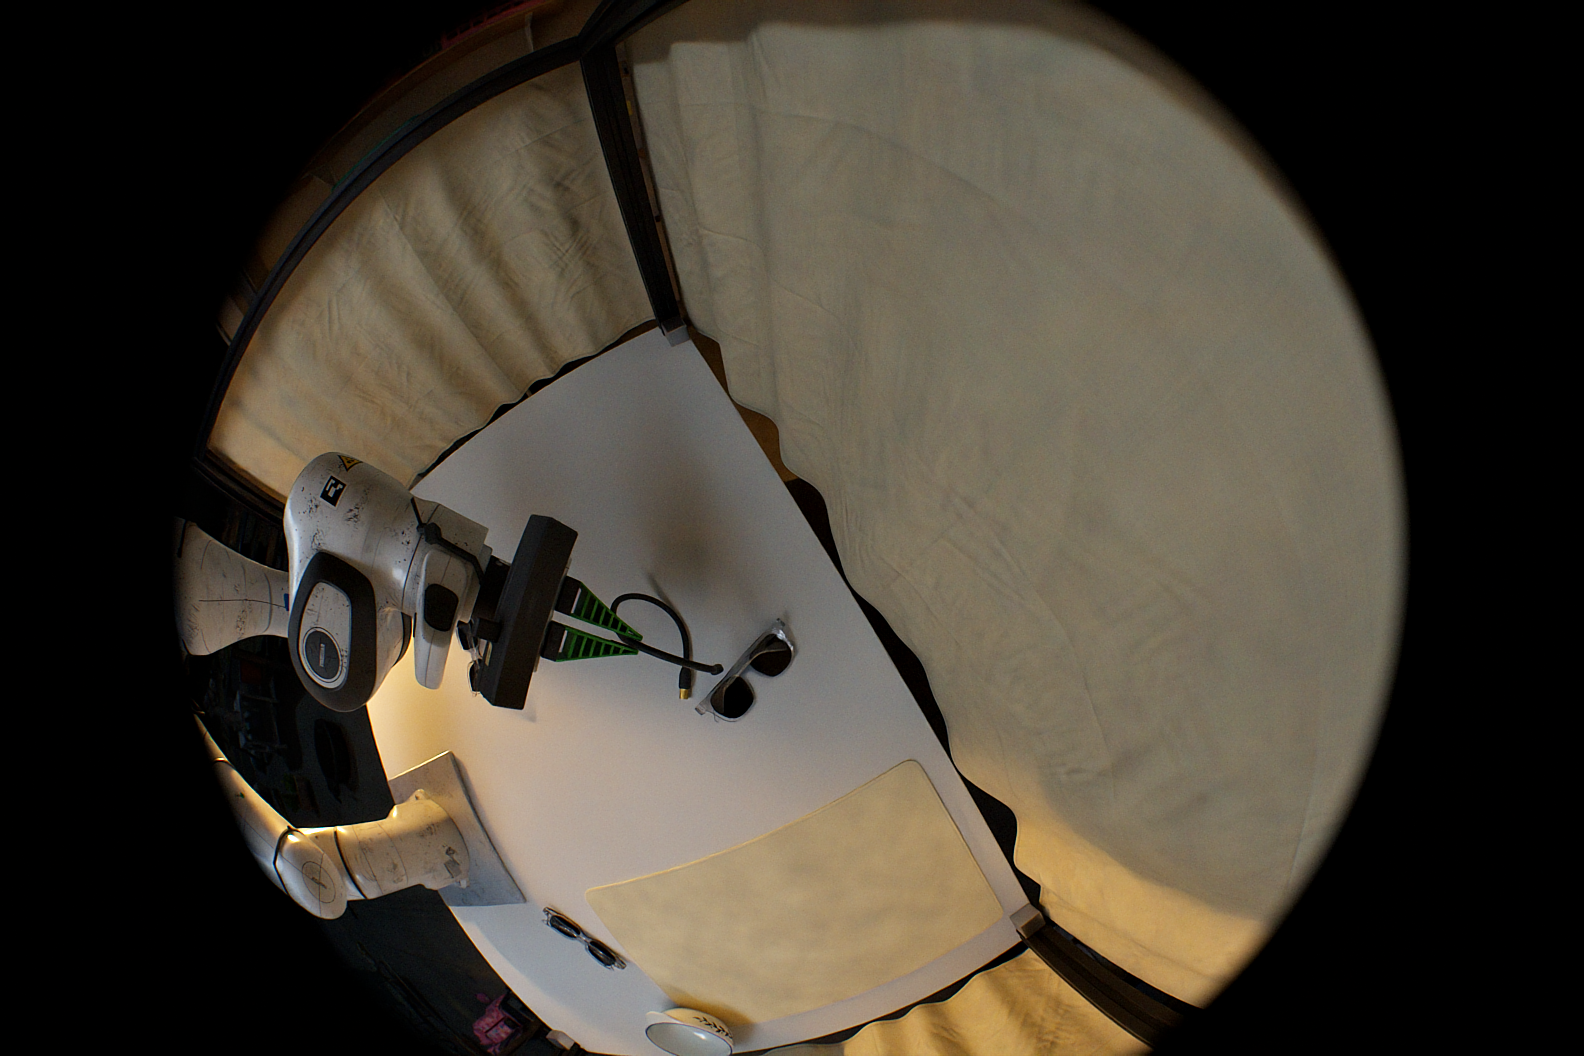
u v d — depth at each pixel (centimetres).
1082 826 17.3
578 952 28.6
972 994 23.6
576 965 27.3
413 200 16.4
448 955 56.0
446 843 29.2
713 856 36.1
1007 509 17.0
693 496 51.1
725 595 46.9
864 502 31.9
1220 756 6.9
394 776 35.0
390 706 39.4
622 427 55.1
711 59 10.9
